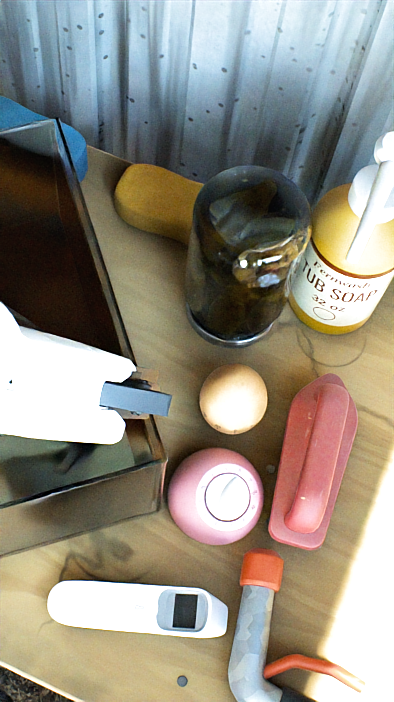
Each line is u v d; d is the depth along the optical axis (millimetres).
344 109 811
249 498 744
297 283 811
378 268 725
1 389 379
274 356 832
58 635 713
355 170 871
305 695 707
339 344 842
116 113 991
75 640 713
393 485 787
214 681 707
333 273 743
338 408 724
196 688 703
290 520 703
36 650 707
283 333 843
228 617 729
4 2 869
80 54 897
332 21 728
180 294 853
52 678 699
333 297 775
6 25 900
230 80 836
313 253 750
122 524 756
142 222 859
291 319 850
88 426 434
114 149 1055
